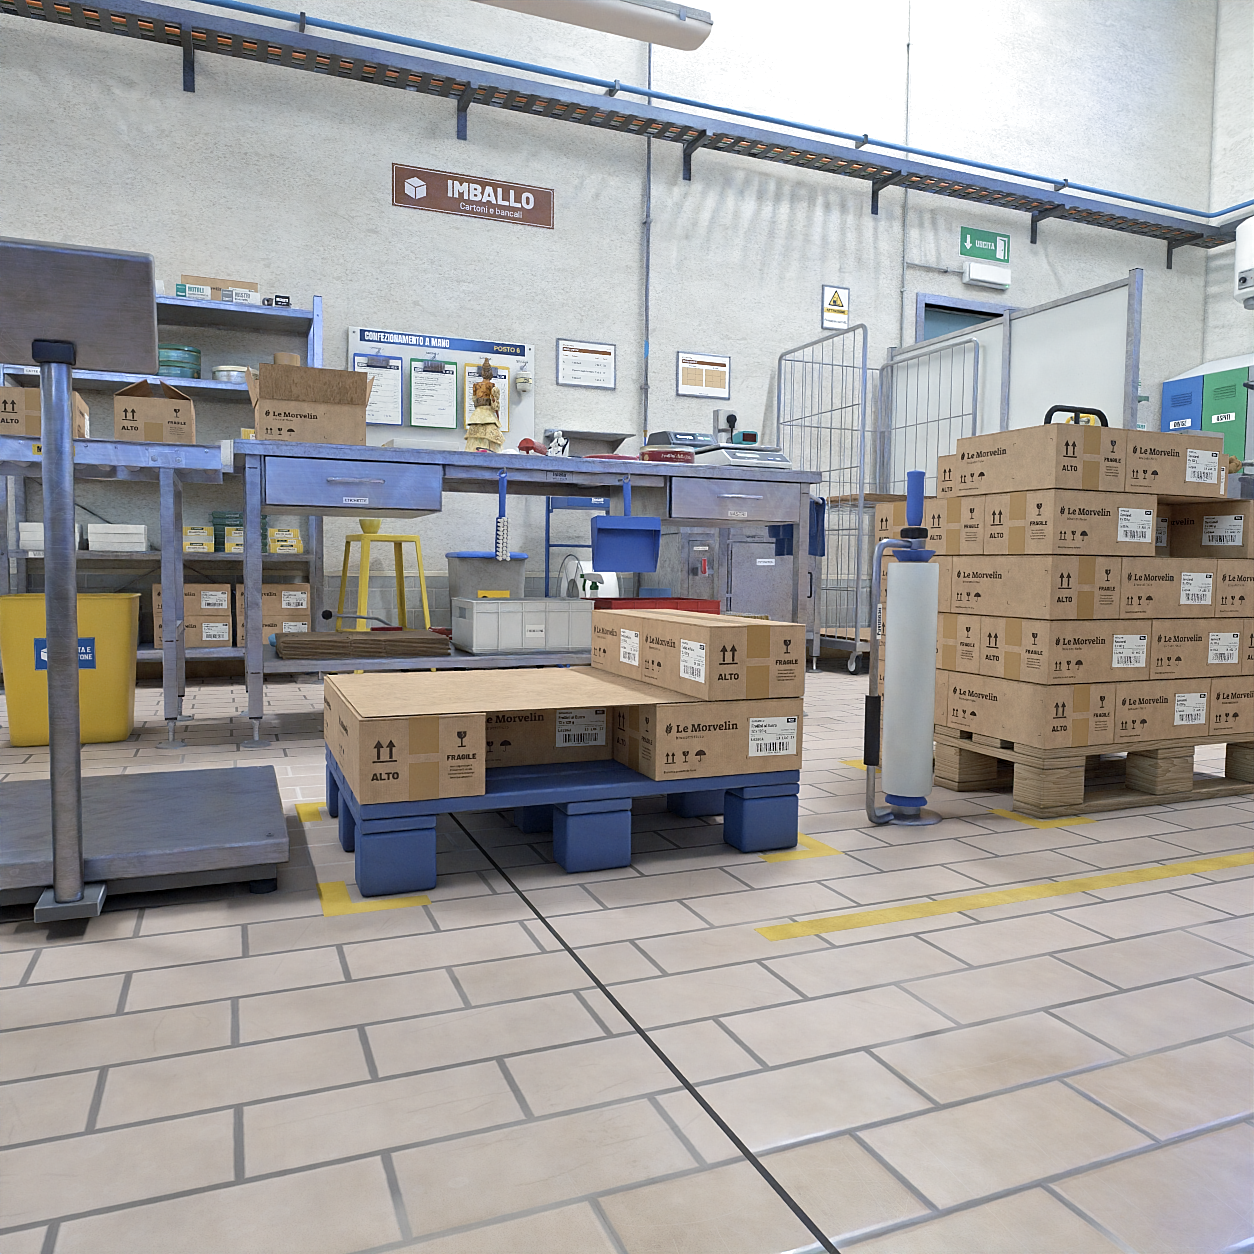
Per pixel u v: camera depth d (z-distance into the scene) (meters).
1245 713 2.263
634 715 1.770
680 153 5.062
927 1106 0.943
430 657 2.924
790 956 1.305
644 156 4.987
